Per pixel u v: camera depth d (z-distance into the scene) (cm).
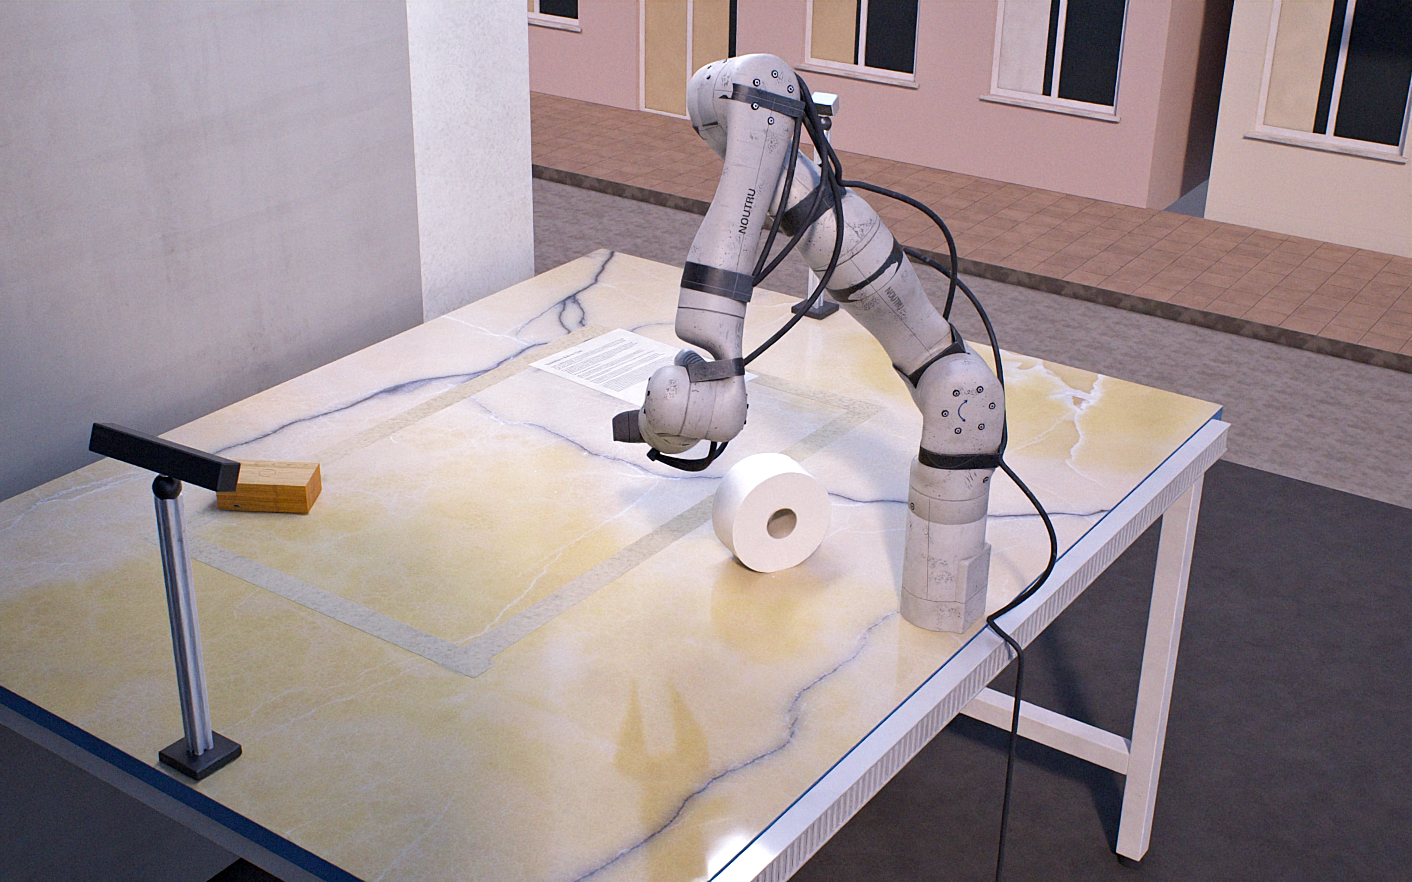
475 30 294.4
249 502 230.4
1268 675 354.4
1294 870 299.2
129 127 240.6
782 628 206.2
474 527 227.9
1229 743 332.8
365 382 270.0
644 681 195.7
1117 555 232.3
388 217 288.0
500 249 314.4
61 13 227.3
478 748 183.8
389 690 193.4
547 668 197.8
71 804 262.2
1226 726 337.9
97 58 233.5
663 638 203.9
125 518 228.9
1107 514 234.3
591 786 178.1
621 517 231.0
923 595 204.8
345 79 272.3
